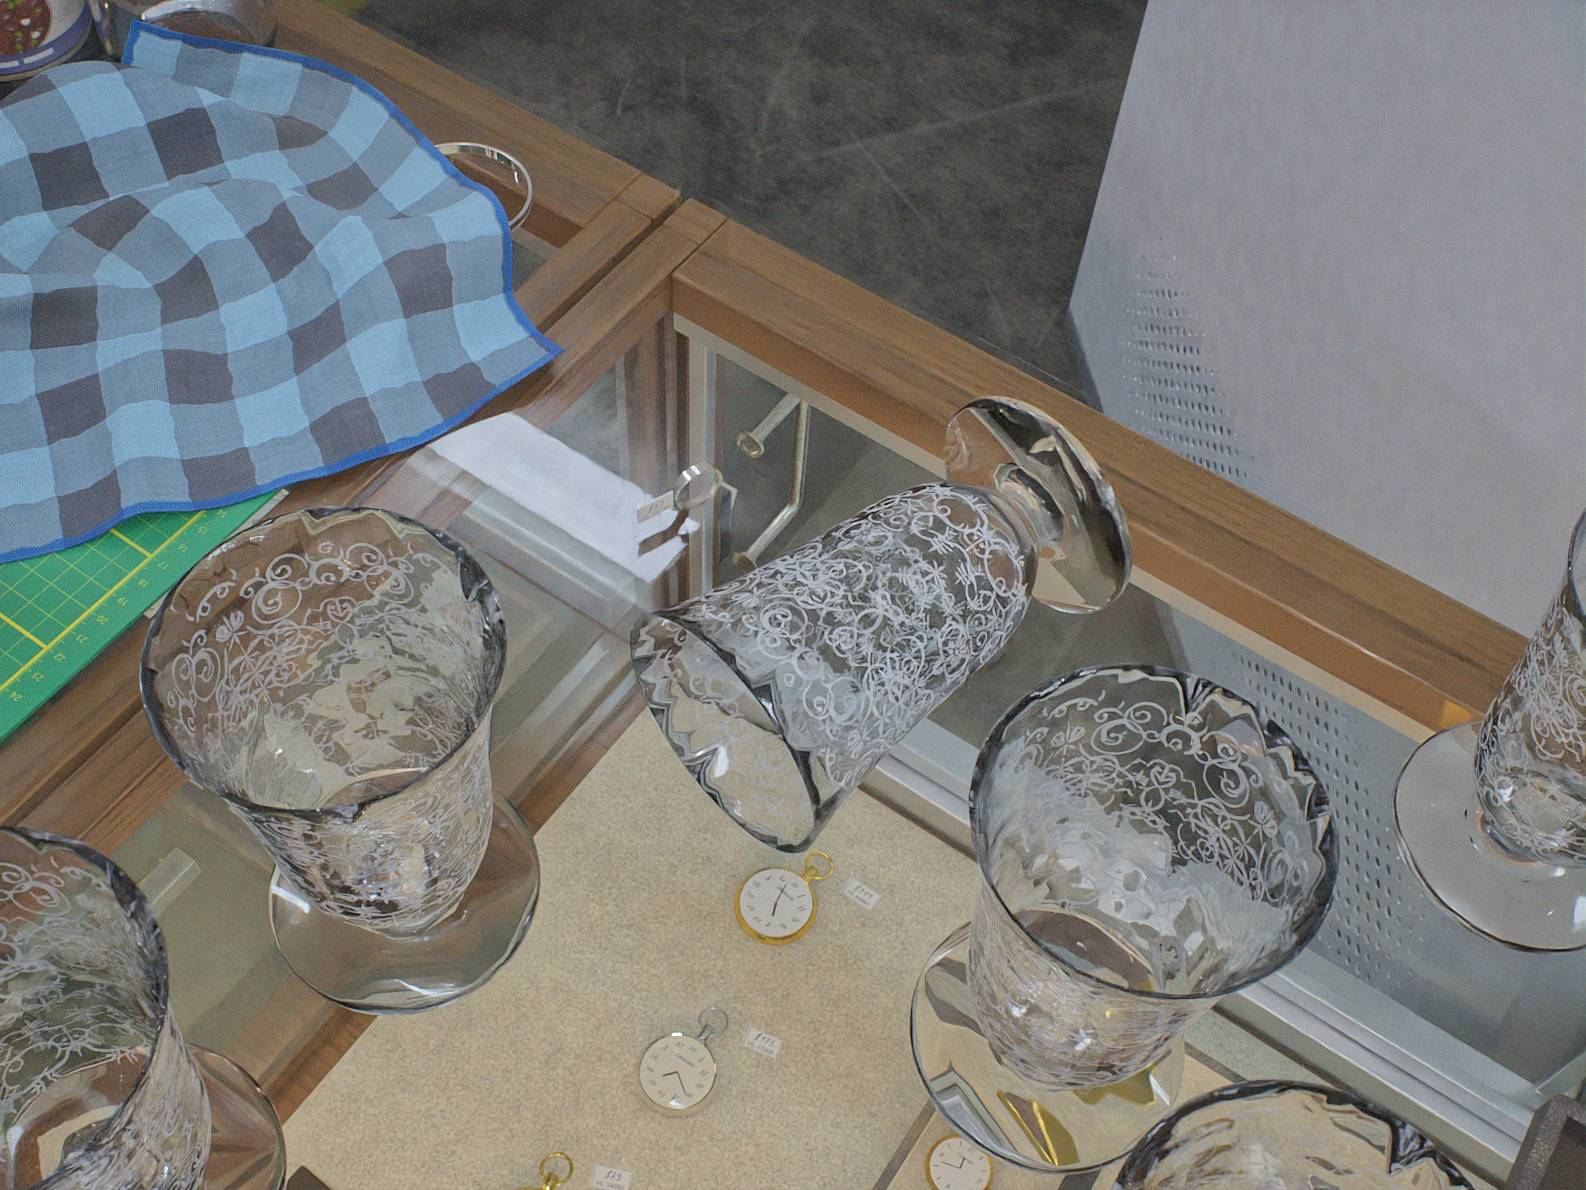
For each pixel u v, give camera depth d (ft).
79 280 2.254
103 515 2.100
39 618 2.035
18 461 2.155
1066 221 6.848
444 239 2.275
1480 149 3.303
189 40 2.449
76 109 2.371
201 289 2.324
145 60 2.466
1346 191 3.863
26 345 2.250
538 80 7.168
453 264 2.282
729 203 6.812
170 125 2.425
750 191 6.856
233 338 2.290
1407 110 3.561
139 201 2.325
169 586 2.070
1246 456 4.576
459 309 2.307
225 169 2.458
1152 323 5.180
